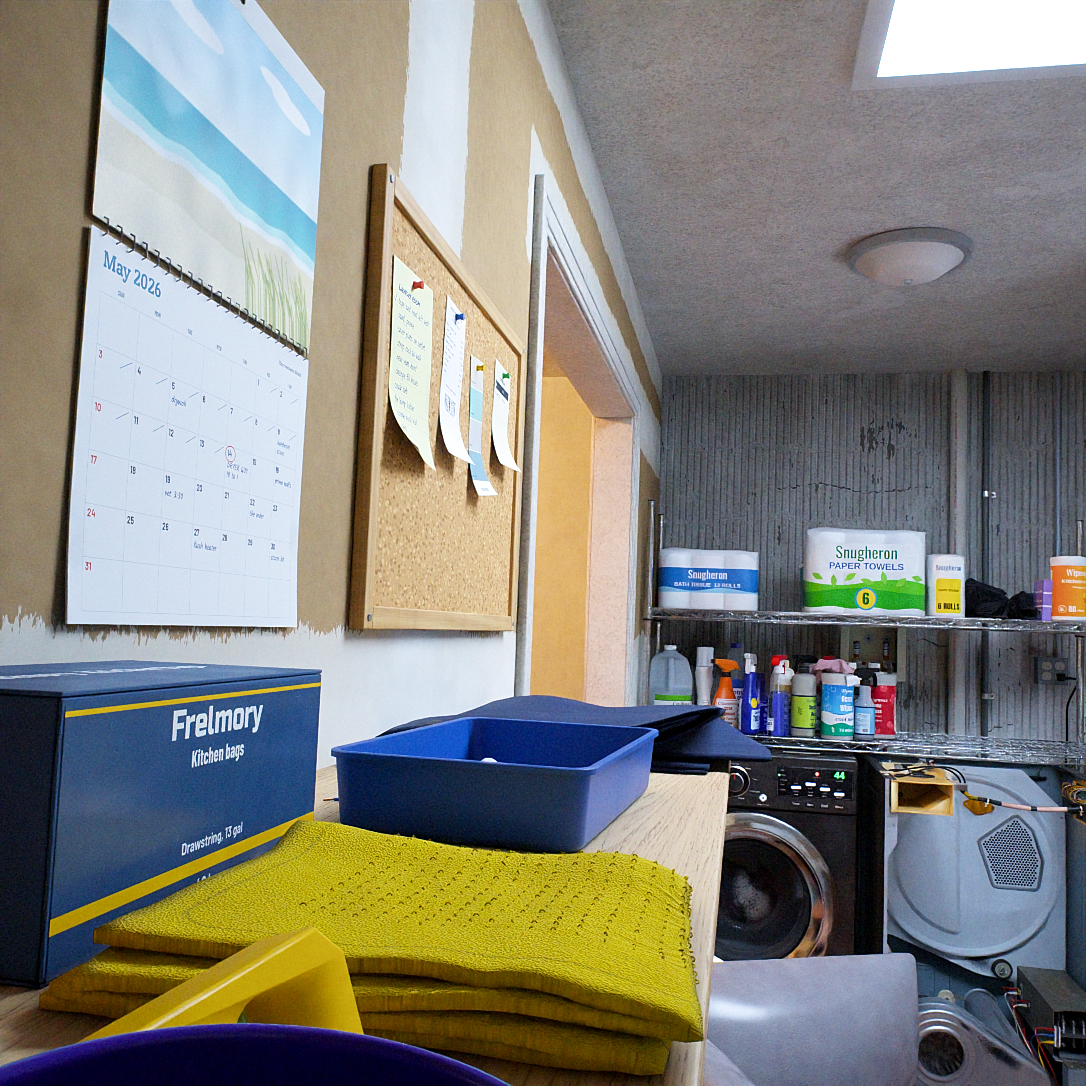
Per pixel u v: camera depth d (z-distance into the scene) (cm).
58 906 34.7
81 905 35.9
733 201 250.3
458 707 129.0
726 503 414.7
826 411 409.9
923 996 324.2
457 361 120.9
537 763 83.2
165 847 41.1
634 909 39.5
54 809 34.5
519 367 153.3
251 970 23.3
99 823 36.8
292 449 79.4
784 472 411.1
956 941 349.0
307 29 81.0
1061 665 380.1
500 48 142.5
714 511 415.4
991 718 388.3
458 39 122.2
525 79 158.4
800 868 322.6
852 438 407.0
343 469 90.4
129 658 59.4
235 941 32.6
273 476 76.3
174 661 64.1
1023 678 387.3
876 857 319.7
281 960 24.5
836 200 247.5
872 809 331.9
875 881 320.7
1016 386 396.4
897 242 264.5
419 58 108.2
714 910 47.2
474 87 129.7
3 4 48.3
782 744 360.7
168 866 41.4
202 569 66.5
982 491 393.7
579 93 202.5
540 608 426.3
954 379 395.8
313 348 83.5
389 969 31.3
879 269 274.4
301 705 53.6
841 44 182.3
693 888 50.8
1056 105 200.1
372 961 31.5
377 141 96.7
